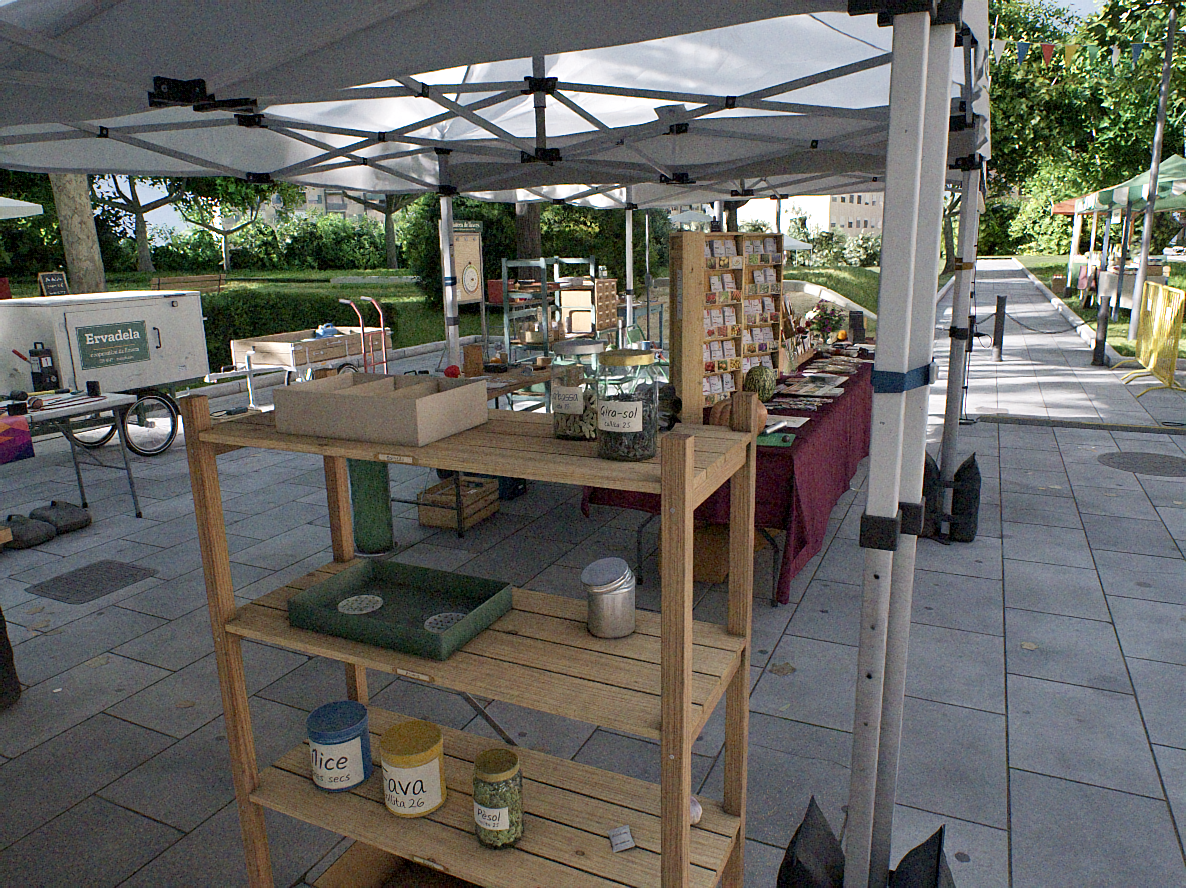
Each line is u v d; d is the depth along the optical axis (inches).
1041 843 82.75
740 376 160.76
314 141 159.70
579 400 50.10
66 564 164.06
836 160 161.96
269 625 58.82
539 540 172.17
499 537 174.41
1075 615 132.50
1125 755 96.41
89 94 76.70
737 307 158.59
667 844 46.40
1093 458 225.26
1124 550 159.17
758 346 182.44
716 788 92.64
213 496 57.51
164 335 247.75
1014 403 301.67
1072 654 120.16
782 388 170.07
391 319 498.66
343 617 56.11
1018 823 85.72
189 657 125.22
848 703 109.03
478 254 419.92
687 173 173.66
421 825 58.81
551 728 104.97
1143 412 281.82
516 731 104.47
